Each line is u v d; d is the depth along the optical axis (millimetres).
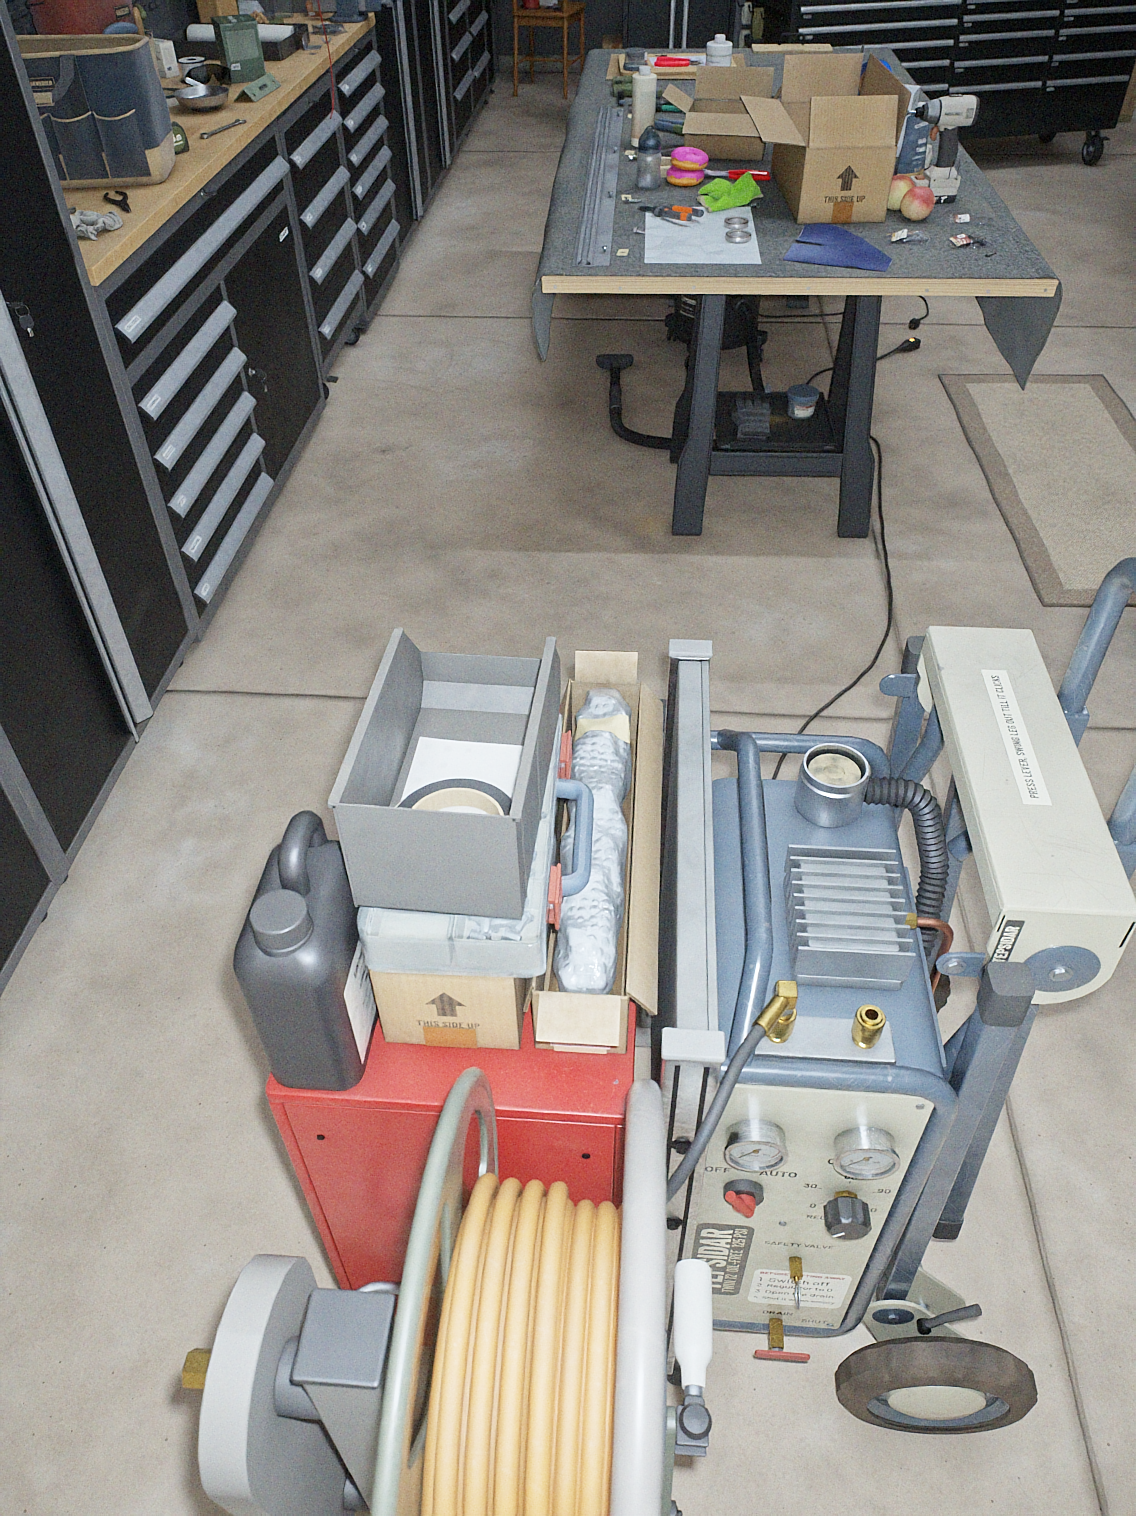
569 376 3952
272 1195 1744
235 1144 1809
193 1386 740
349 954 910
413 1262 593
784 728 2540
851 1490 1440
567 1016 935
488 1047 1004
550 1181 1050
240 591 2985
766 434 3053
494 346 4157
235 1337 693
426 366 4034
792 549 3094
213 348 2772
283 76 3334
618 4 7218
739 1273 1289
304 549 3135
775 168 2971
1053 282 2437
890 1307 1369
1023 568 3006
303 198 3414
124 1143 1813
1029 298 2666
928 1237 1254
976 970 989
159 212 2412
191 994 2027
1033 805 1012
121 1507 1439
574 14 6812
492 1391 621
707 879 1040
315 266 3548
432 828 828
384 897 893
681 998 942
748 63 4040
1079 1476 1447
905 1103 1002
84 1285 1647
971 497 3287
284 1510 758
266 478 3149
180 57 3528
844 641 2779
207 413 2681
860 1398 1396
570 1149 1003
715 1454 1472
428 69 5106
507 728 1062
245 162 2932
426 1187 629
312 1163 1065
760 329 4234
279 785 2429
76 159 2444
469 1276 662
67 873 2169
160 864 2263
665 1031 906
